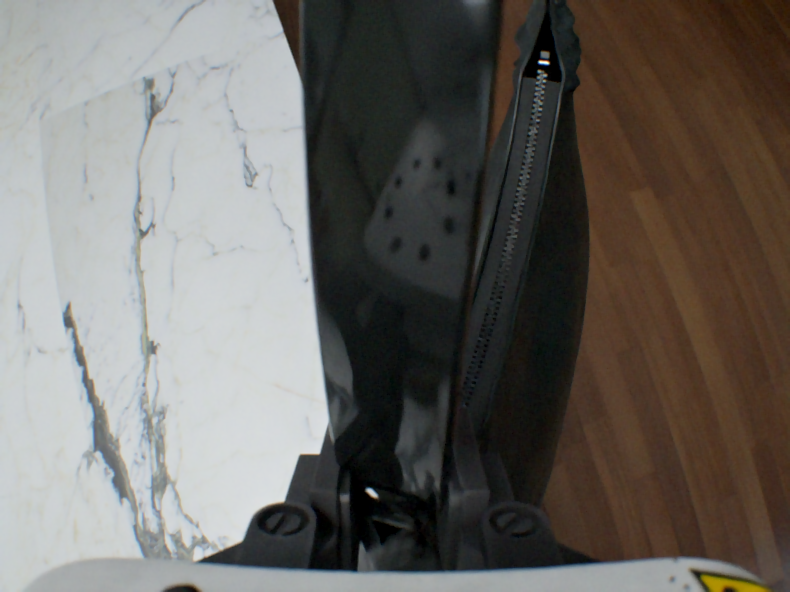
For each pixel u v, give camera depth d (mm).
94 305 409
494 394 201
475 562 93
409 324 77
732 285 1372
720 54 1574
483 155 61
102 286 412
